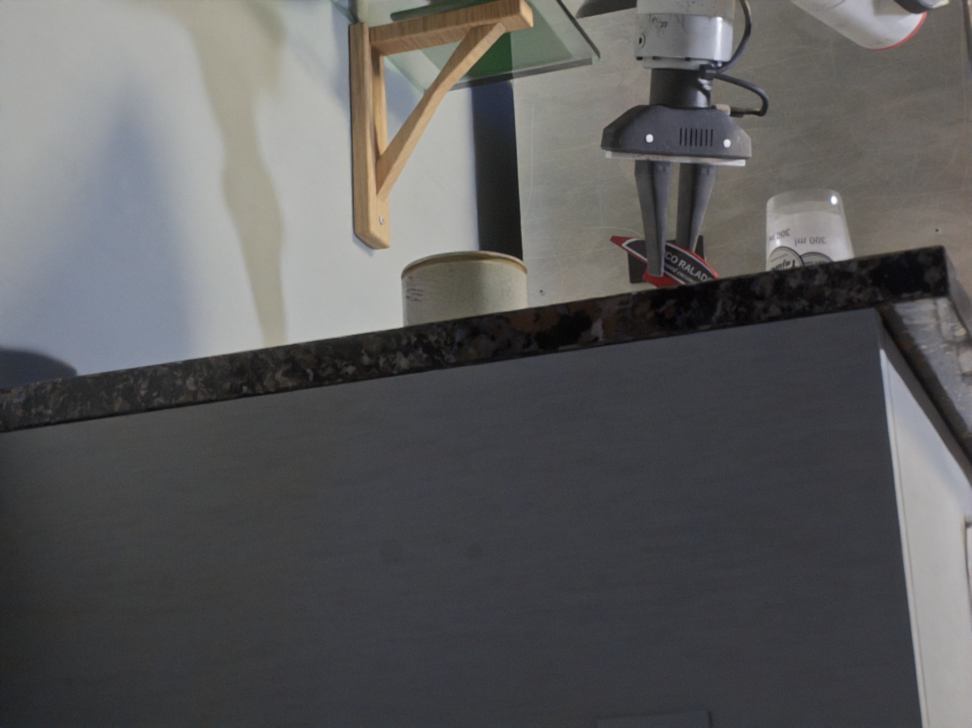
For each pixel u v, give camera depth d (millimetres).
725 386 1172
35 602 1286
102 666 1256
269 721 1208
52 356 1438
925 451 1261
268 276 1800
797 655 1113
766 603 1127
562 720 1147
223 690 1224
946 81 2204
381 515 1222
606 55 2354
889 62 2232
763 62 2284
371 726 1185
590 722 1142
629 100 2327
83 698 1254
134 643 1253
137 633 1255
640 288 2255
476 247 2349
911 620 1099
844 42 2257
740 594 1134
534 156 2347
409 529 1213
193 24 1736
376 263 2048
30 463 1317
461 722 1167
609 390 1195
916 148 2193
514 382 1217
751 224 2232
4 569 1300
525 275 1453
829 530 1127
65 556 1288
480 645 1177
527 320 1226
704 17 1709
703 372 1179
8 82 1439
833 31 2266
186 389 1293
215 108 1751
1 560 1303
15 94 1446
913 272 1154
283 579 1232
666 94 1728
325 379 1261
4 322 1386
